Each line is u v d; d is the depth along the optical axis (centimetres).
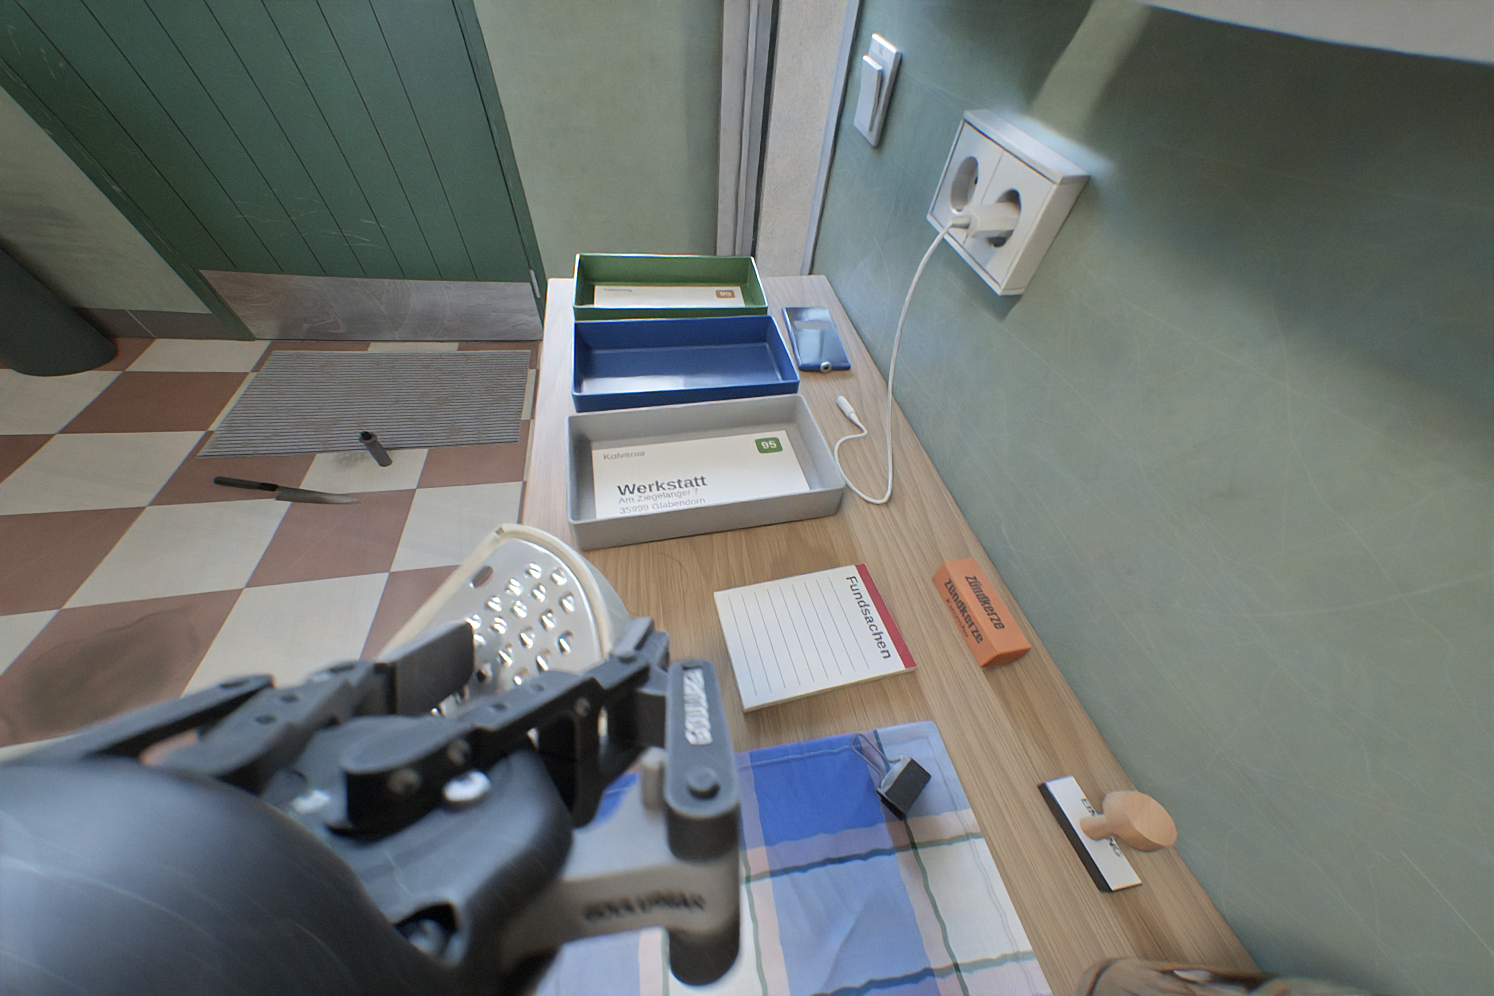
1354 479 25.5
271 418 171.4
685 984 7.7
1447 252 23.0
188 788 5.2
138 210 164.8
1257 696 29.9
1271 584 28.6
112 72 144.7
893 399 63.9
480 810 7.9
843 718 38.2
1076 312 38.1
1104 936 31.9
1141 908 32.9
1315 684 27.6
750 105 157.3
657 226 185.2
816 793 34.9
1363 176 25.0
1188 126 31.1
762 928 30.5
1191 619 32.4
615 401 54.9
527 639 18.0
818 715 38.2
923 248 56.4
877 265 66.9
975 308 48.6
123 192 161.6
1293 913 30.4
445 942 6.1
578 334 63.3
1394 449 24.4
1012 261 41.0
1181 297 31.5
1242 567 29.7
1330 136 25.9
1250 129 28.5
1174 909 33.1
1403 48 18.5
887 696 39.5
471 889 6.6
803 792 34.9
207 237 170.9
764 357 67.5
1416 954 26.5
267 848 5.1
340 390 182.4
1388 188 24.4
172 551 139.6
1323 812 28.3
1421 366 23.6
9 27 139.3
